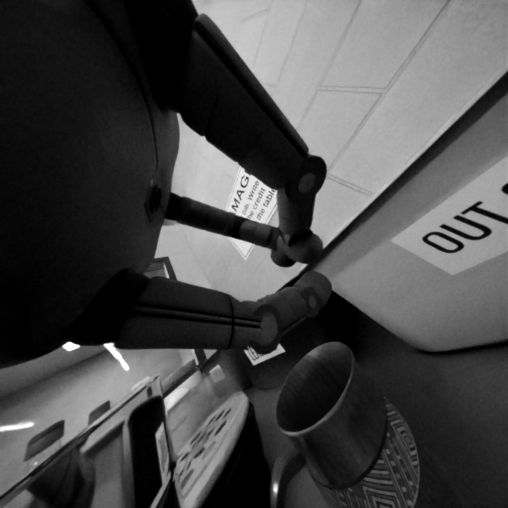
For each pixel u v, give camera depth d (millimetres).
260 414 247
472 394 91
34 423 1727
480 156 88
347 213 389
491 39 218
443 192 100
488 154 86
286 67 462
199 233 1215
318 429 64
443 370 112
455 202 98
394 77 295
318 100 405
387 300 137
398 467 58
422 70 268
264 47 513
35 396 1861
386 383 136
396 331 141
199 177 1067
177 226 1647
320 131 412
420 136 280
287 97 473
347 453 61
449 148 95
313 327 206
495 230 90
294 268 541
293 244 73
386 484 55
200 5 771
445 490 57
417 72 273
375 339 197
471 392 92
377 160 330
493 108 82
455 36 239
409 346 151
